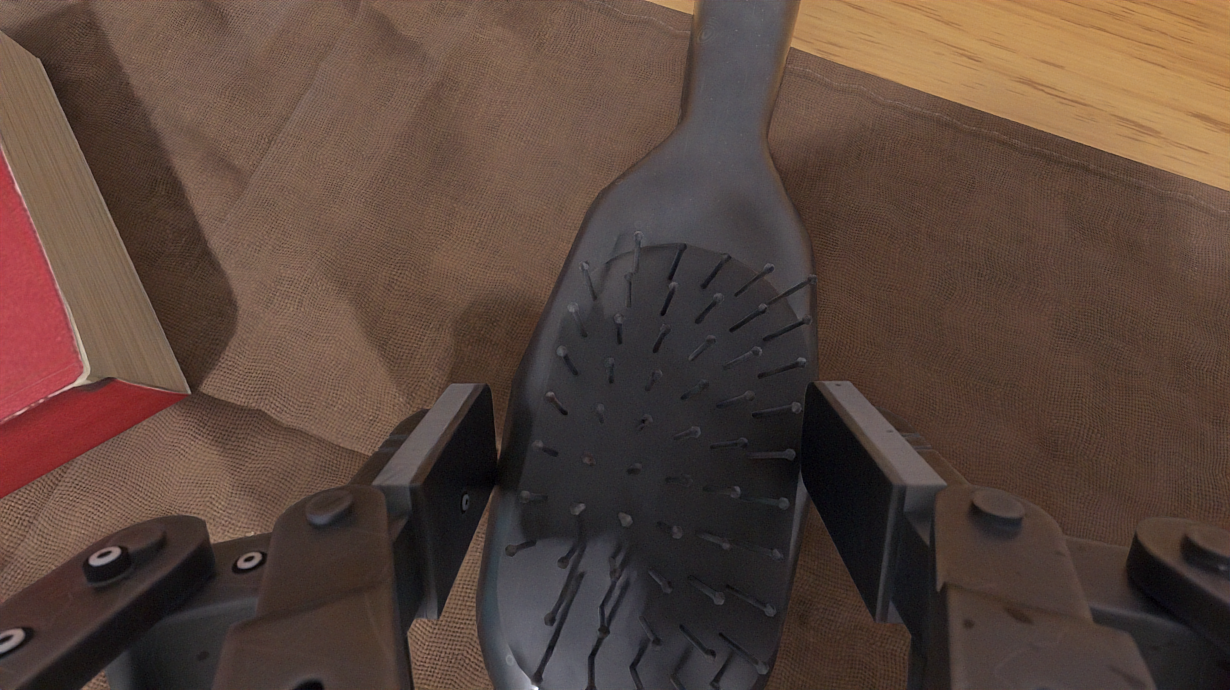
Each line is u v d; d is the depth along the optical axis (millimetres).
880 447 80
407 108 152
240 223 140
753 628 100
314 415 128
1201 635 54
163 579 57
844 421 88
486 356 134
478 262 140
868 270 145
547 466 105
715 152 130
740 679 98
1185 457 134
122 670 58
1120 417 137
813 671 117
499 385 132
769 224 127
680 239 123
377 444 127
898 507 72
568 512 102
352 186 145
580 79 157
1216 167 160
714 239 124
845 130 156
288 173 145
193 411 127
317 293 136
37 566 117
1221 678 54
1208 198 155
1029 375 139
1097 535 128
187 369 129
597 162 149
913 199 151
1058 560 56
